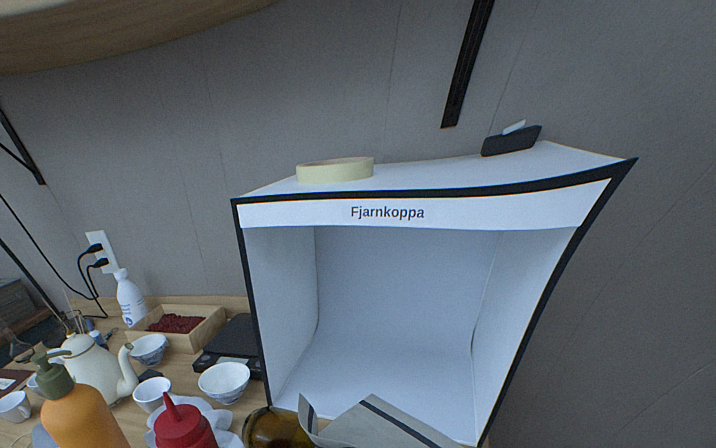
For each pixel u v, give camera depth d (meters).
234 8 0.413
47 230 0.815
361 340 0.671
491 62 0.394
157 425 0.296
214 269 0.748
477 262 0.518
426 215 0.277
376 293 0.632
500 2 0.374
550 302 0.540
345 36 0.416
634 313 0.512
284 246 0.475
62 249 0.845
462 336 0.614
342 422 0.515
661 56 0.374
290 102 0.472
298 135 0.497
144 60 0.505
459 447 0.458
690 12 0.362
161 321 0.818
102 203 0.704
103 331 0.885
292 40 0.433
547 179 0.234
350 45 0.418
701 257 0.456
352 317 0.683
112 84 0.541
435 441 0.470
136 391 0.567
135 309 0.788
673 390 0.576
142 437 0.551
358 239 0.566
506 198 0.249
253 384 0.615
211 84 0.491
